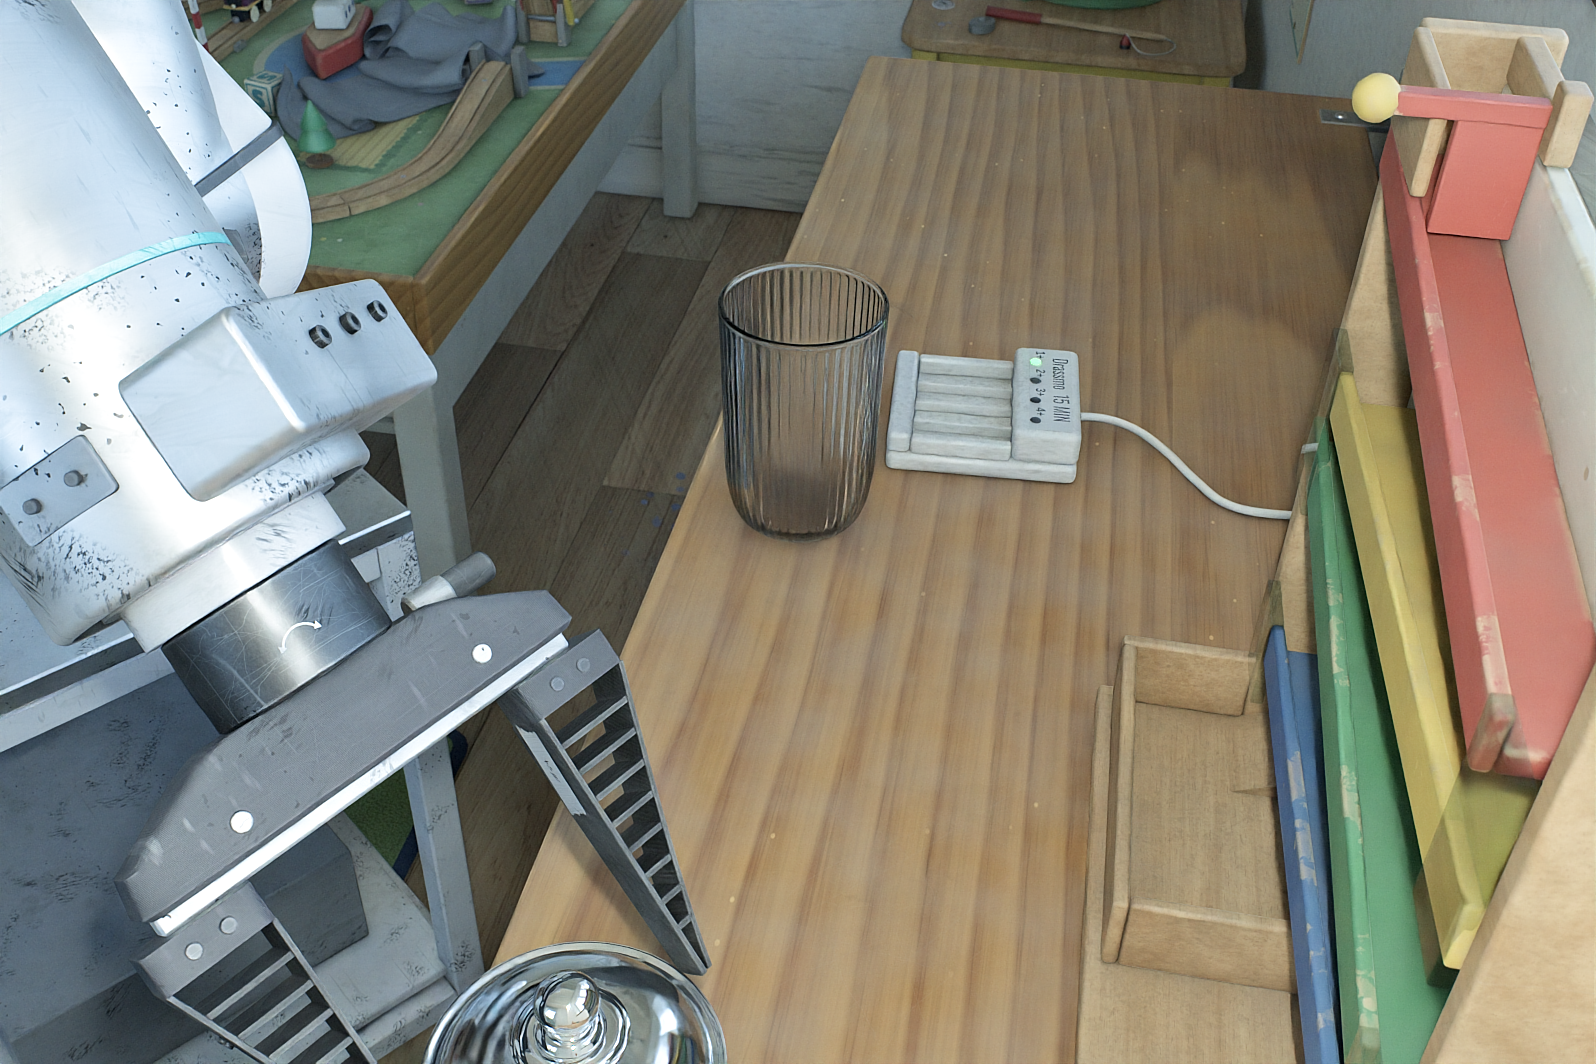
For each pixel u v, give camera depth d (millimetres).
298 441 390
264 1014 415
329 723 431
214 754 416
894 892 616
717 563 775
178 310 404
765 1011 572
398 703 441
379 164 1812
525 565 1983
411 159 1824
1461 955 338
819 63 2612
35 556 400
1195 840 625
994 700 703
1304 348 948
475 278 1704
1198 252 1042
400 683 443
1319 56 1635
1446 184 462
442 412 1701
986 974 587
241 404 382
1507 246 473
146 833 417
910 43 2088
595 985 447
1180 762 658
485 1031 456
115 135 411
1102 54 2042
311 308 420
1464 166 457
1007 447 822
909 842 637
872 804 652
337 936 1233
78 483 391
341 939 1238
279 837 431
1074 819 648
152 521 394
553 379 2326
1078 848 636
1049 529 802
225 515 399
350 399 412
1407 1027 414
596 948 499
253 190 566
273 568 419
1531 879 308
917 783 662
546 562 1988
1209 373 923
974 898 615
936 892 617
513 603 465
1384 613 435
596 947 500
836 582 766
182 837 407
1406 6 1225
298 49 2083
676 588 760
